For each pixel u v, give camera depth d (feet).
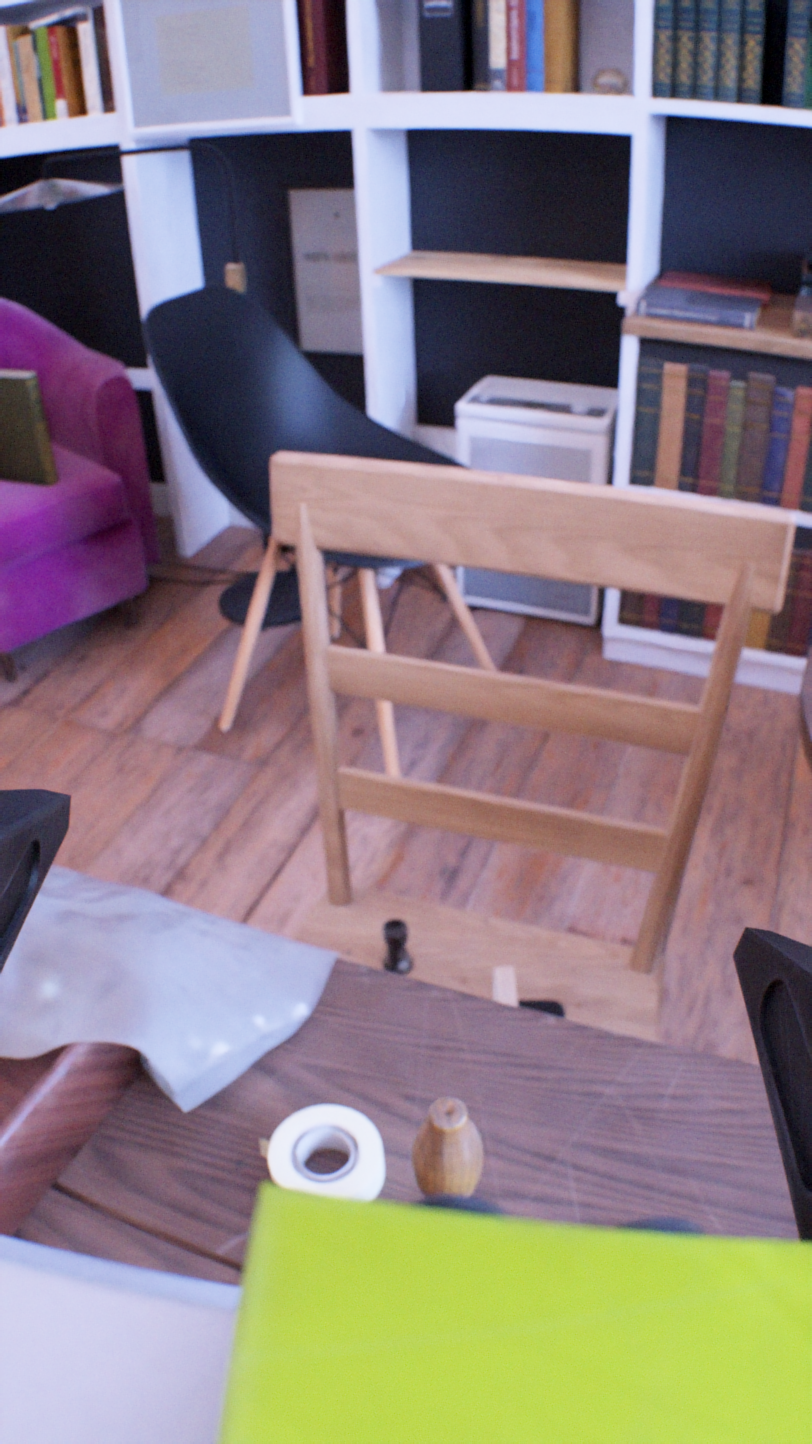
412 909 3.328
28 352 7.430
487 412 6.843
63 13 6.244
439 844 5.721
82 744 6.576
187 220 7.543
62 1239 1.456
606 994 3.010
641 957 3.038
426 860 5.620
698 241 6.431
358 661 2.950
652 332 5.658
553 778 6.162
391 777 3.101
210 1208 1.511
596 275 6.445
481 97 5.716
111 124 6.627
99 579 7.181
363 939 3.227
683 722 2.695
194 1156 1.590
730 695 2.626
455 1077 1.713
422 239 7.133
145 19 6.023
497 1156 1.582
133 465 7.424
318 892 5.442
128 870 5.607
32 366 7.482
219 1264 1.431
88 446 7.329
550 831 2.979
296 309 7.758
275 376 6.240
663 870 2.889
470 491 2.605
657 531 2.487
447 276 6.521
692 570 2.502
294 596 7.954
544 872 5.514
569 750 6.379
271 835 5.820
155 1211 1.504
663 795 5.996
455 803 3.047
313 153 7.005
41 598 6.893
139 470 7.474
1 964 0.343
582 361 7.255
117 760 6.428
